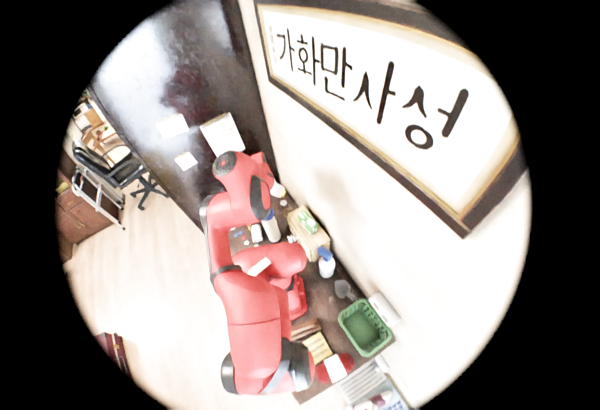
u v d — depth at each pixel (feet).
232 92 2.798
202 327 5.371
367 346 2.583
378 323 2.561
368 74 1.073
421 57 0.767
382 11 0.766
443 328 1.546
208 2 1.912
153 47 1.974
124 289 6.223
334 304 2.973
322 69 1.402
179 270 6.465
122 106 2.213
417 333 2.009
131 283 6.334
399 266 1.796
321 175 2.427
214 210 1.599
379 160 1.307
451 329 1.448
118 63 1.876
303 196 3.516
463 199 0.910
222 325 5.364
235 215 1.556
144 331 5.386
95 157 6.611
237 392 1.313
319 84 1.527
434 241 1.272
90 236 7.758
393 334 2.658
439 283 1.389
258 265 2.121
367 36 0.942
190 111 2.692
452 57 0.652
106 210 7.556
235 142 3.368
